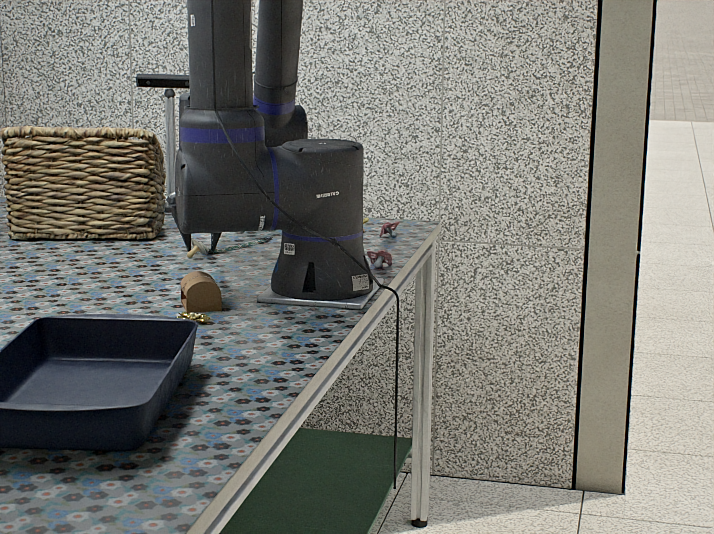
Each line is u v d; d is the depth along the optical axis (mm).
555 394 3488
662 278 5948
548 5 3248
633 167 3295
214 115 2258
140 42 3525
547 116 3315
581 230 3365
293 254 2367
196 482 1551
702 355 4777
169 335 2000
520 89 3315
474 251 3446
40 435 1632
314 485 2977
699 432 3988
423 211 3452
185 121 2279
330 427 3668
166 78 3153
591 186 3481
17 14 3590
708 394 4343
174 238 2913
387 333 3559
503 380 3513
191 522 1440
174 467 1596
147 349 2004
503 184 3384
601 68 3255
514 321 3466
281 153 2330
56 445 1637
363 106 3422
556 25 3255
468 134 3374
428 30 3334
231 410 1800
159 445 1668
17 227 2859
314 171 2312
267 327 2211
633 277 3362
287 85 2497
